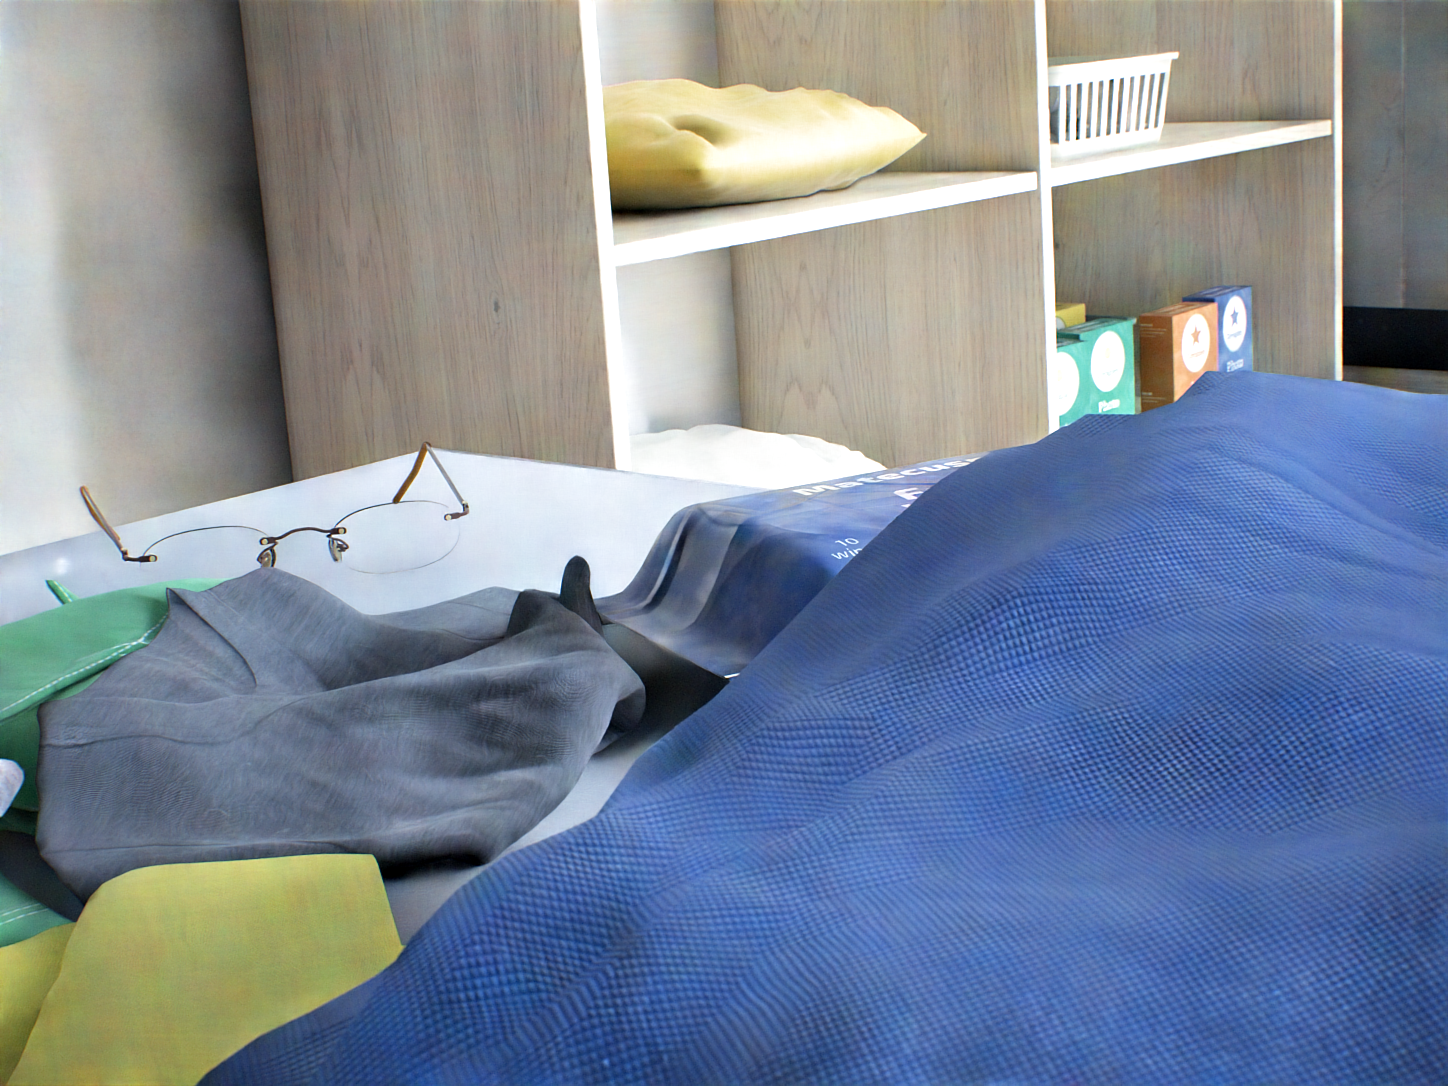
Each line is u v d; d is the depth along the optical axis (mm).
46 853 559
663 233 1898
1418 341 3668
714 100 2131
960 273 2363
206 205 2048
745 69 2496
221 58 2043
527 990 262
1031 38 2242
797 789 296
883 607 362
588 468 1045
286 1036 282
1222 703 293
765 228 1968
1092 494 356
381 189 1971
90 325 1971
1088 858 270
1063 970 244
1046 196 2281
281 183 2062
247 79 2067
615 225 2000
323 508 989
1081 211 2996
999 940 251
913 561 374
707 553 679
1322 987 236
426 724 613
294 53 2009
